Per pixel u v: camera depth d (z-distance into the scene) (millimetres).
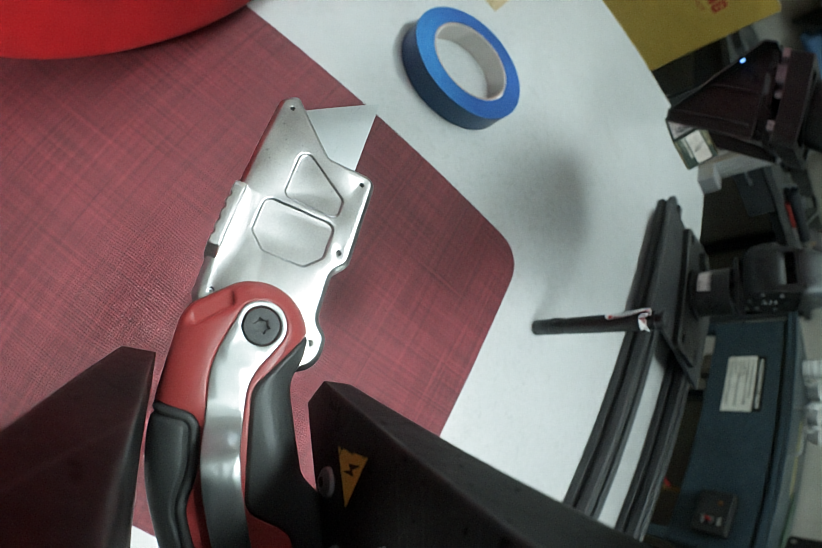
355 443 65
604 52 511
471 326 309
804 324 1323
